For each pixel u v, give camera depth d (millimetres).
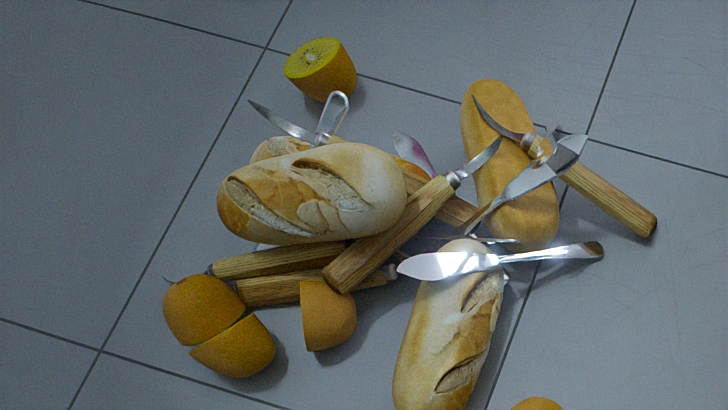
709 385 473
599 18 559
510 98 482
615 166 521
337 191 394
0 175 516
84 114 531
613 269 497
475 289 436
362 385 471
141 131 527
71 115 531
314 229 415
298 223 413
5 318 484
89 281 492
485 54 549
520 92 539
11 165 518
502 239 448
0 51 548
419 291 438
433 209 446
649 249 502
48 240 501
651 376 474
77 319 484
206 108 533
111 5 561
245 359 438
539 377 474
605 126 531
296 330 482
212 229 504
